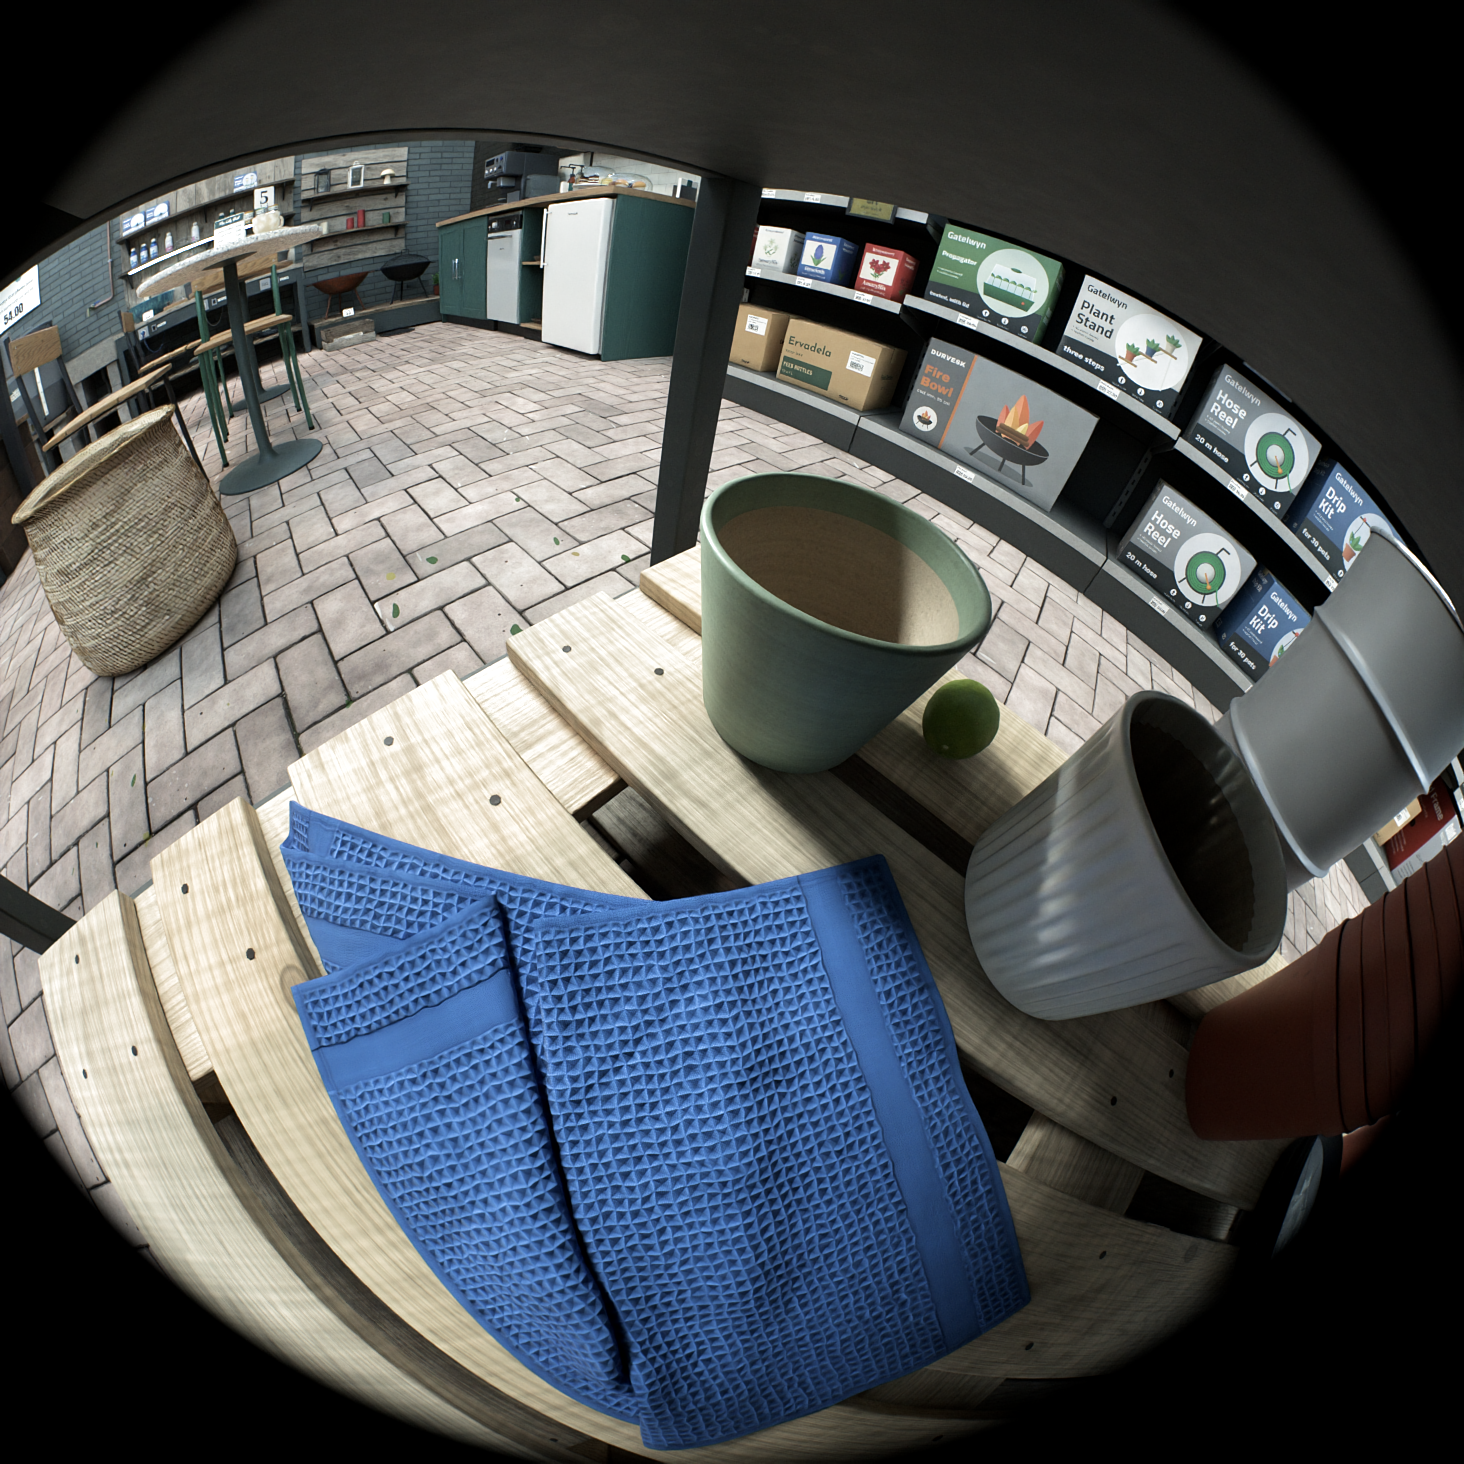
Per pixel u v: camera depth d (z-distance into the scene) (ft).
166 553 1.580
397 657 2.142
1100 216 0.304
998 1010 0.656
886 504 0.947
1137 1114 0.437
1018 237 0.589
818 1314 0.237
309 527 2.778
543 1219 0.319
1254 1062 0.296
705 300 1.098
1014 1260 0.256
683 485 1.547
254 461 3.358
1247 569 2.612
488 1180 0.352
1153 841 0.418
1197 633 3.162
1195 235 0.188
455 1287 0.202
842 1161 0.461
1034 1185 0.381
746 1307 0.249
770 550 1.036
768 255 4.590
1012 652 3.024
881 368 4.699
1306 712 1.282
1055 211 0.372
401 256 8.159
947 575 0.869
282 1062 0.388
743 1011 0.620
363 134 0.296
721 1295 0.267
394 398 4.899
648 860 1.256
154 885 0.468
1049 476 3.851
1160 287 0.400
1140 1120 0.423
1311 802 1.162
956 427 4.300
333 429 4.116
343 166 5.414
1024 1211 0.342
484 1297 0.202
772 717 0.812
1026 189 0.349
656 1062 0.551
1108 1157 0.414
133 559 1.352
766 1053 0.578
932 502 4.645
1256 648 2.757
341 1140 0.338
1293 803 1.285
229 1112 0.387
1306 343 0.173
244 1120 0.274
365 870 0.656
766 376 5.460
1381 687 0.743
